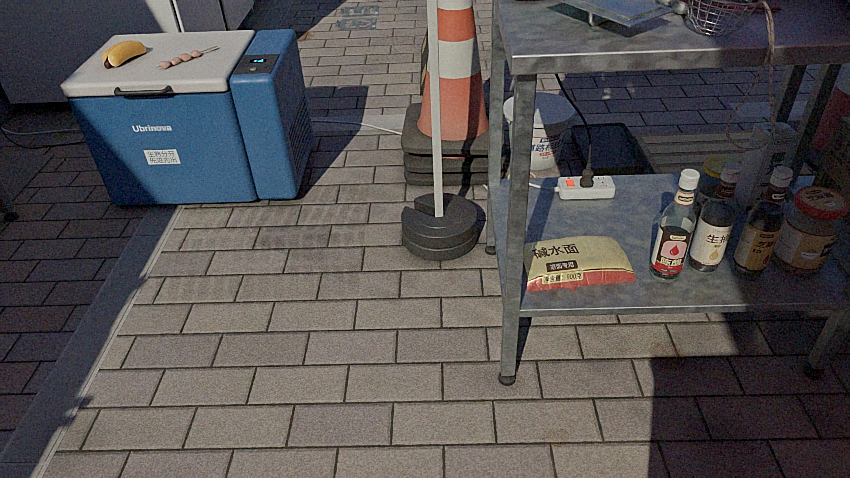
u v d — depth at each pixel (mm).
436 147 1671
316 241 1893
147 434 1379
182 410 1426
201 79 1778
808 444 1294
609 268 1341
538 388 1433
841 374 1429
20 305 1723
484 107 2075
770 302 1284
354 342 1566
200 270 1809
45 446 1363
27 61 2464
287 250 1864
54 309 1705
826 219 1247
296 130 2041
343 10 3515
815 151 2129
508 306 1288
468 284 1716
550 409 1387
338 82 2779
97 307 1701
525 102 1002
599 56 924
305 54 3048
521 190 1108
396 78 2788
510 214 1142
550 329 1574
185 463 1319
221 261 1837
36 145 2437
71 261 1865
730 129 2316
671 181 1641
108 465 1323
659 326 1567
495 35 1410
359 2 3630
